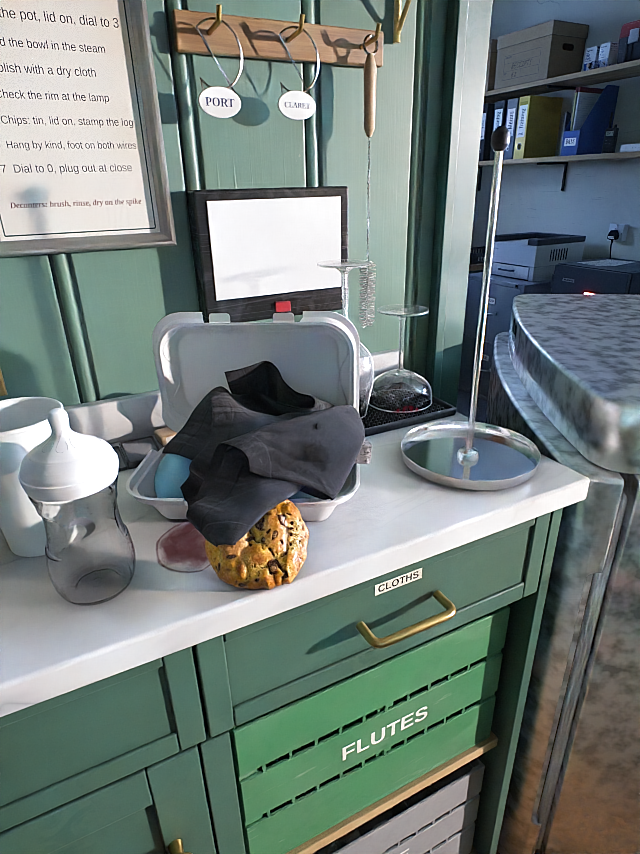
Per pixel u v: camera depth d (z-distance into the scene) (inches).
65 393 28.07
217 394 23.03
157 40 24.40
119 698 18.36
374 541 20.89
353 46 27.81
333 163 30.12
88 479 16.09
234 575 18.23
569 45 113.92
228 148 27.38
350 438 20.98
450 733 31.41
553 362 32.00
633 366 30.56
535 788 36.37
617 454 26.52
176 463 21.33
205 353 25.29
